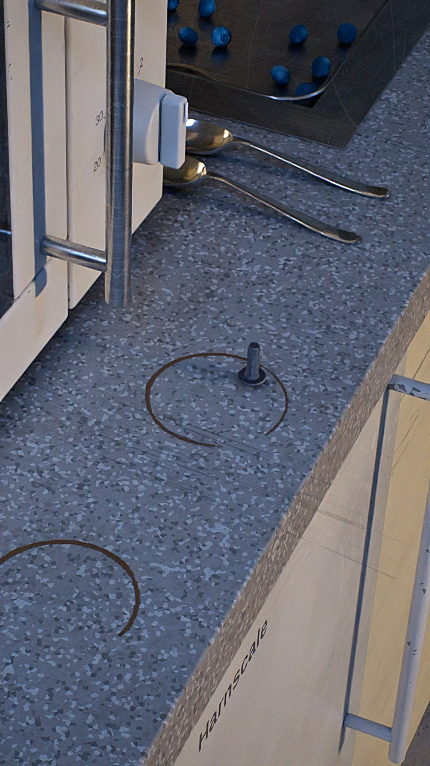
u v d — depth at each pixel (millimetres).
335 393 958
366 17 1540
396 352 1020
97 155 943
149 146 943
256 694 1037
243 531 883
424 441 1363
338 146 1120
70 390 951
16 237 880
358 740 1470
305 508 925
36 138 869
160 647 828
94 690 809
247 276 1026
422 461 1379
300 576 1055
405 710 1285
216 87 1162
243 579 860
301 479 910
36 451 917
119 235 884
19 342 919
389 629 1456
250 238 1052
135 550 871
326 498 1060
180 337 986
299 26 1497
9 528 878
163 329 990
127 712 801
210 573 862
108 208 876
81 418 936
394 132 1136
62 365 965
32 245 900
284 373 968
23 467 909
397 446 1272
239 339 986
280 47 1500
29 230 892
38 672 815
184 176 1088
